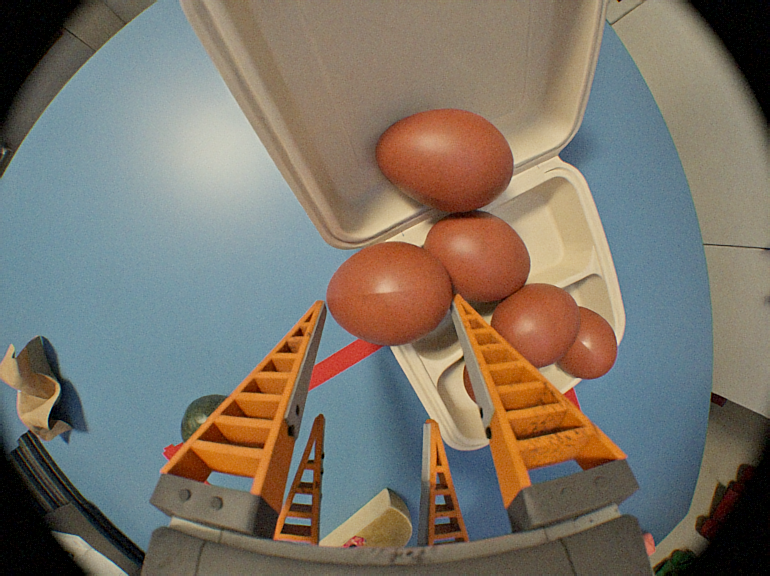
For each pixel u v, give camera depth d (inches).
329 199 6.21
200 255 8.74
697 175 12.01
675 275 11.28
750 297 10.68
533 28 5.18
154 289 8.66
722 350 14.47
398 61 5.11
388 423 10.24
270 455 3.16
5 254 7.11
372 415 10.13
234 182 8.58
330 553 2.24
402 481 10.71
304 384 4.73
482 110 7.05
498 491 11.46
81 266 8.08
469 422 9.81
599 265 8.88
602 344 7.73
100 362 8.64
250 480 10.00
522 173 8.01
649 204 10.50
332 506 10.56
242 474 3.43
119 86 7.28
